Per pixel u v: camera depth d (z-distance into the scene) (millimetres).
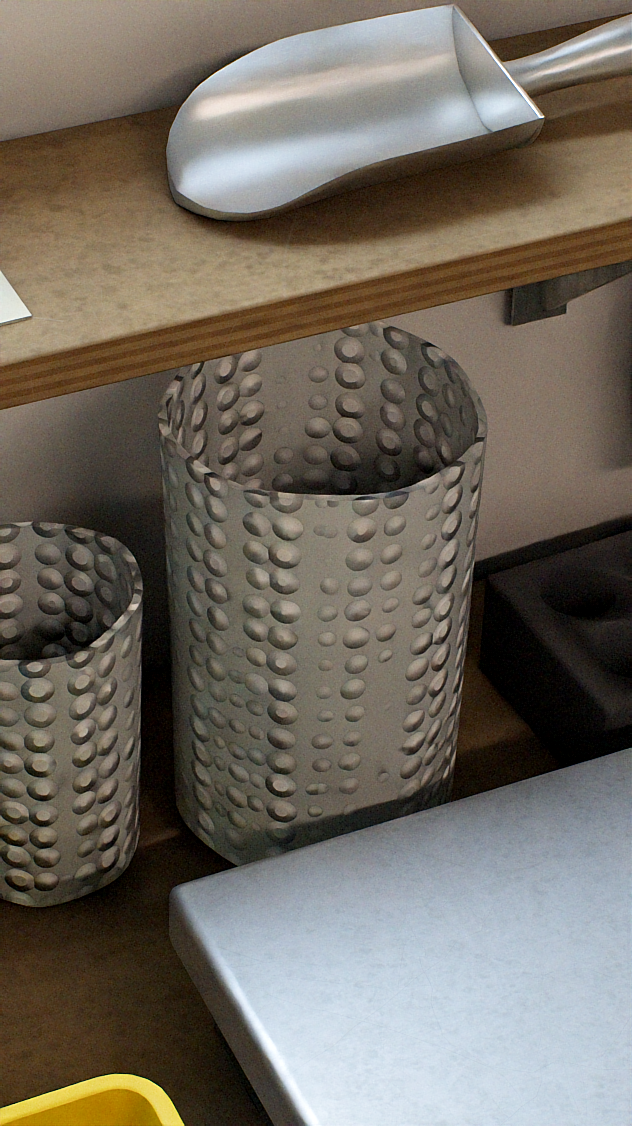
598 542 1161
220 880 962
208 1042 1014
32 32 977
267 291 919
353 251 938
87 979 1037
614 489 1230
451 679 1032
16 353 889
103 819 1034
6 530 1031
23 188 965
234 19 1008
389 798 1043
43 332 898
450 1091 892
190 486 969
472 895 959
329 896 957
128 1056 1008
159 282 921
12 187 965
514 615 1129
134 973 1039
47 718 988
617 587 1139
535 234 949
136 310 909
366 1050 904
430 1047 906
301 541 960
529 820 987
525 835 982
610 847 978
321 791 1031
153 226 948
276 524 957
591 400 1193
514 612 1129
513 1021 915
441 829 983
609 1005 921
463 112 999
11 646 1063
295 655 991
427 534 971
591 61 990
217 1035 995
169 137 964
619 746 1094
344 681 998
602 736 1089
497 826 985
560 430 1195
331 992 923
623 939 944
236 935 942
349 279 925
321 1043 906
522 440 1189
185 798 1074
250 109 977
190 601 1002
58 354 891
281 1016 915
